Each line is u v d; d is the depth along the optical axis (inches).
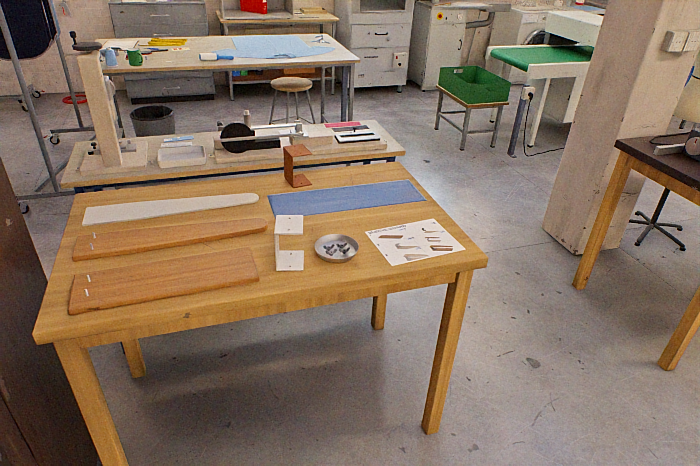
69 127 160.51
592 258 102.43
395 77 217.86
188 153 75.99
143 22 181.56
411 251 57.41
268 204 65.50
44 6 112.41
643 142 89.61
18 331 48.43
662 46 92.25
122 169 69.84
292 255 55.63
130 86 191.79
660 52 93.29
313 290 51.54
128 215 61.27
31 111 112.71
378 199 67.74
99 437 54.87
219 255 54.19
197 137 81.90
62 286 49.90
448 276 58.80
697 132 82.73
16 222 51.79
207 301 48.79
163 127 147.51
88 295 47.80
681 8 89.41
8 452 42.83
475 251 57.94
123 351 86.49
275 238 51.00
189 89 198.97
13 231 50.66
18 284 50.04
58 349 47.08
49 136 159.62
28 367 49.63
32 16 107.01
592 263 103.33
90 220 59.97
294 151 68.32
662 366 88.56
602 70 102.51
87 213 61.31
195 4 199.79
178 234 57.39
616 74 99.30
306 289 51.18
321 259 55.46
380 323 93.54
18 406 46.07
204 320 51.27
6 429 43.02
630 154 87.91
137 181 71.10
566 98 170.93
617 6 96.93
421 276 55.25
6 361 44.88
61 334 45.20
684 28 91.99
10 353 45.94
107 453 56.60
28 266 53.42
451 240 59.70
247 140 74.18
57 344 46.75
